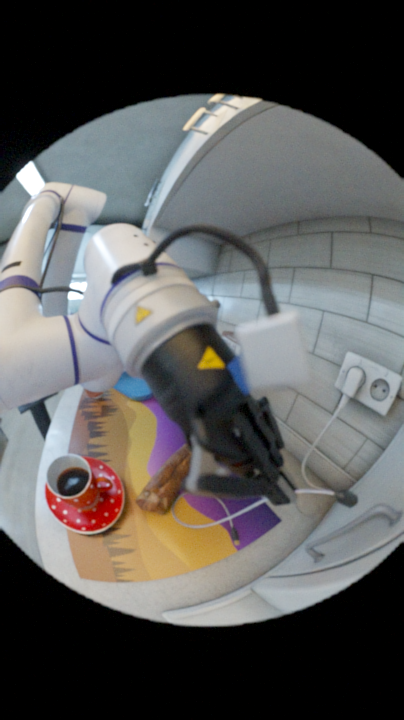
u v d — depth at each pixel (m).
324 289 0.270
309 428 0.311
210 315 0.124
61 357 0.131
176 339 0.101
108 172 0.485
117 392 0.471
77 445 0.245
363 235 0.151
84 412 0.344
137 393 0.489
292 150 0.063
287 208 0.244
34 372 0.102
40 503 0.085
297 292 0.333
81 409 0.350
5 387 0.068
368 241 0.147
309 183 0.130
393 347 0.152
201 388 0.094
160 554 0.104
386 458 0.103
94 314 0.139
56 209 0.156
